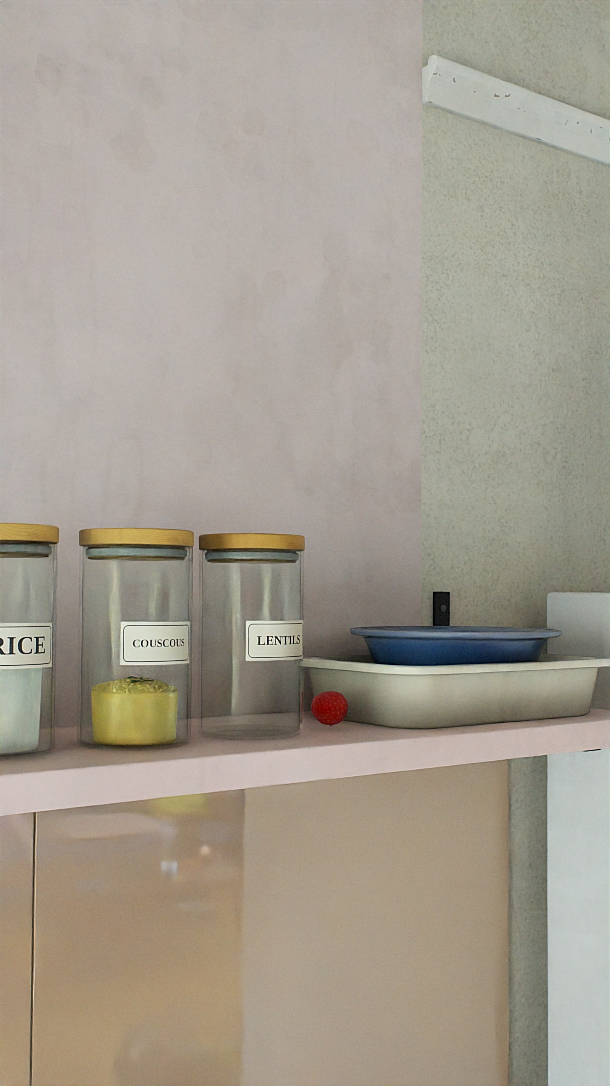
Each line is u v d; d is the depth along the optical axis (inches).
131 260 46.05
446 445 55.79
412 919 53.38
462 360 56.58
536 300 59.81
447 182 56.34
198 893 46.77
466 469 56.52
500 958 56.62
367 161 53.40
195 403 47.60
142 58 46.62
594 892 54.04
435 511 55.24
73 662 44.08
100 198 45.33
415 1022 53.30
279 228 50.35
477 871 55.89
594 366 62.34
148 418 46.29
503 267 58.46
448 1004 54.53
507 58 59.08
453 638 44.81
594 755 54.27
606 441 62.74
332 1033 50.50
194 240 47.80
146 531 37.23
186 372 47.39
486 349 57.57
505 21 59.07
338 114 52.47
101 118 45.46
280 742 39.54
